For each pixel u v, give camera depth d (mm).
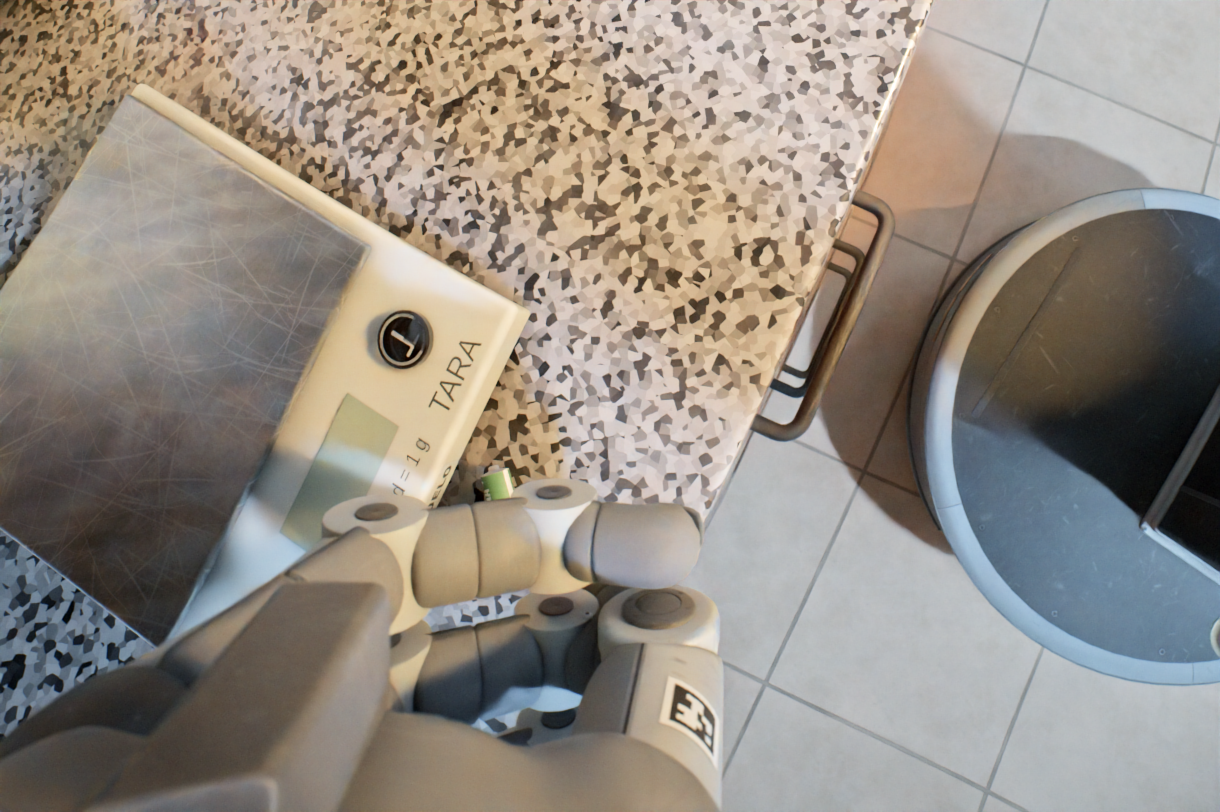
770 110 280
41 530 223
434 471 227
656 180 275
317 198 259
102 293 249
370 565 128
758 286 260
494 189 279
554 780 80
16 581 246
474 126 288
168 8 322
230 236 251
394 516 145
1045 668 926
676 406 249
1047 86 1193
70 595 243
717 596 998
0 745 82
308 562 120
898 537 1004
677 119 282
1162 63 1187
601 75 290
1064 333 830
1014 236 938
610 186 276
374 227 255
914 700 929
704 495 239
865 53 283
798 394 629
